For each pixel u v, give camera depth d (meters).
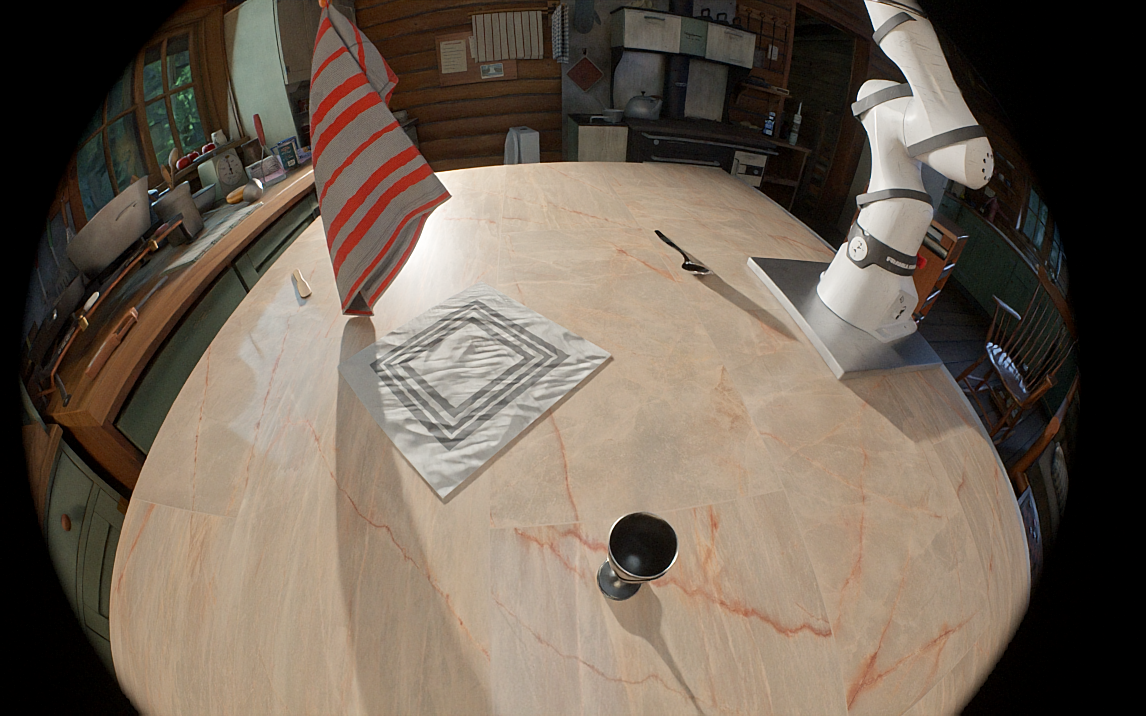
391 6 1.311
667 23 1.288
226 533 0.268
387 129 0.315
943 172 0.227
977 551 0.200
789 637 0.210
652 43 1.388
